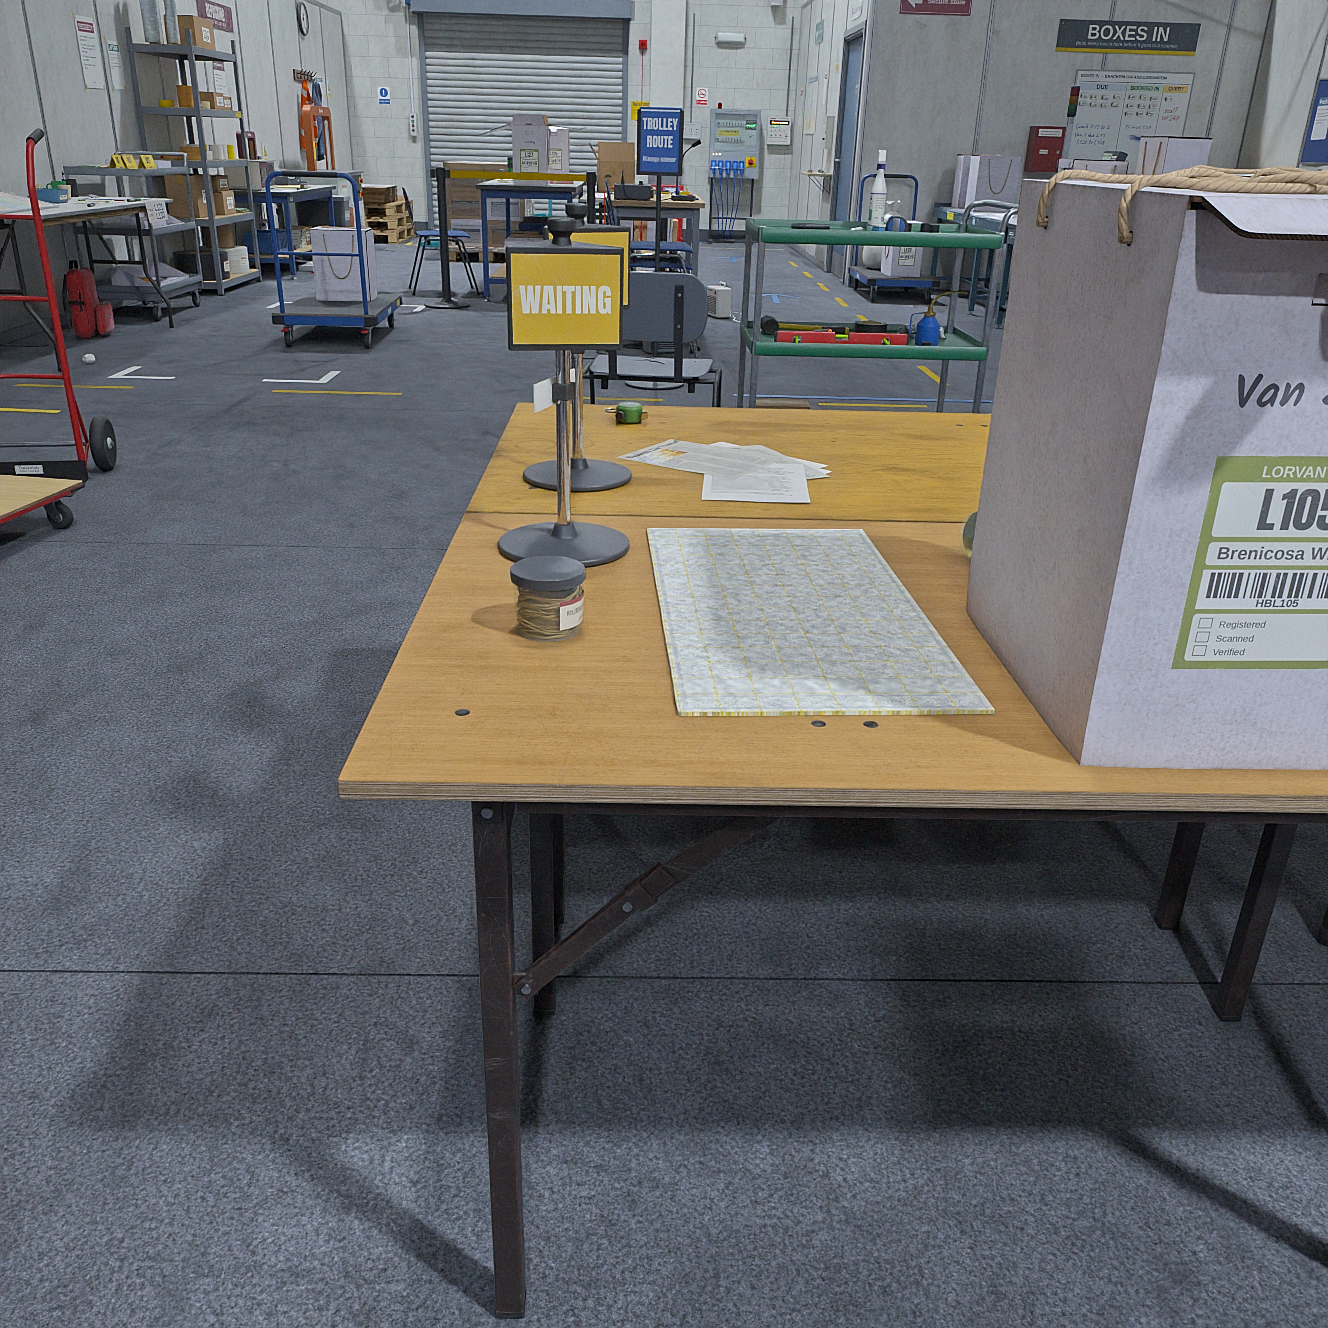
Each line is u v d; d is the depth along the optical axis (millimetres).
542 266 1203
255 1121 1489
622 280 1226
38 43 7009
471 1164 1436
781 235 3662
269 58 11340
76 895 1916
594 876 2005
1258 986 1786
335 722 2503
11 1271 1285
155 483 4146
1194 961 1837
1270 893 1615
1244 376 791
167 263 8978
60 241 7316
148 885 1946
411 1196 1390
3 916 1860
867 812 915
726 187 14857
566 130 9802
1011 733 966
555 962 1064
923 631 1155
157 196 8771
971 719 988
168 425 4960
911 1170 1446
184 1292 1268
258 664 2764
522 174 8322
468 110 14391
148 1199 1376
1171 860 1875
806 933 1876
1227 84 9967
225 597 3154
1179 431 805
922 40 9787
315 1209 1370
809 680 1041
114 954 1782
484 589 1240
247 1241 1328
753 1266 1316
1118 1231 1372
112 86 7996
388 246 13187
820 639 1129
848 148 10908
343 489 4142
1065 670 942
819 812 915
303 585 3254
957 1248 1345
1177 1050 1653
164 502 3939
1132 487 823
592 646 1108
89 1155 1433
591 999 1718
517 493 1579
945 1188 1422
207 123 9754
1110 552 858
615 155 9740
